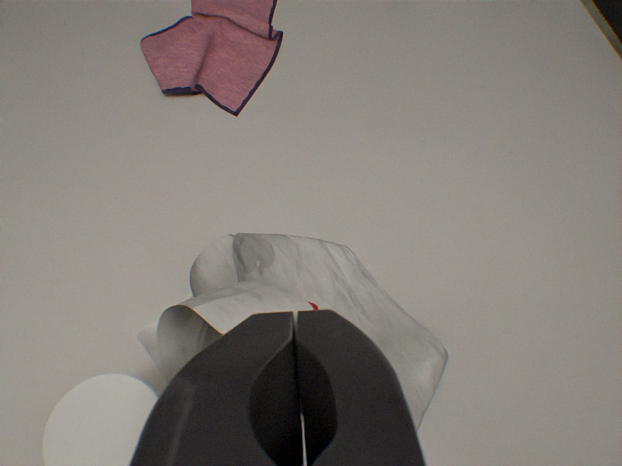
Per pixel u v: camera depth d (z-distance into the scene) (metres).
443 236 0.476
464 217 0.486
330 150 0.501
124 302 0.423
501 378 0.429
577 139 0.536
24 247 0.433
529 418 0.418
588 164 0.524
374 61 0.550
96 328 0.413
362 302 0.438
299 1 0.574
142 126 0.491
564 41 0.590
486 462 0.401
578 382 0.434
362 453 0.100
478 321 0.446
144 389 0.311
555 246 0.483
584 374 0.437
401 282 0.454
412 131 0.519
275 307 0.210
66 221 0.446
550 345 0.444
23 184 0.455
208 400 0.117
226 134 0.496
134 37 0.532
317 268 0.431
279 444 0.147
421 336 0.416
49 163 0.466
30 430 0.379
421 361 0.403
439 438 0.405
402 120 0.523
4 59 0.506
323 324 0.156
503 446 0.407
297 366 0.175
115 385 0.310
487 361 0.433
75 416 0.301
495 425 0.413
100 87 0.504
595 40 0.595
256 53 0.531
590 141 0.536
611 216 0.502
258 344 0.144
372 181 0.492
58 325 0.411
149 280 0.432
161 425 0.110
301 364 0.148
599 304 0.464
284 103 0.517
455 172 0.505
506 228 0.486
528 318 0.452
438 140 0.518
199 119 0.500
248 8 0.559
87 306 0.419
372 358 0.131
